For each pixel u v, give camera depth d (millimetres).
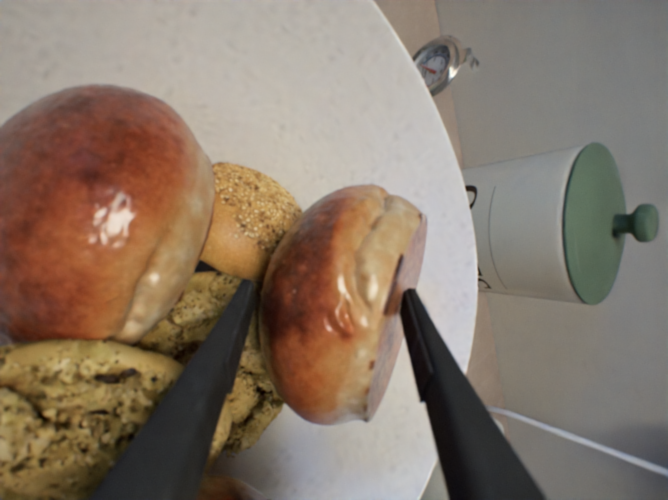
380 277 105
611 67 268
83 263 89
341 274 104
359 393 112
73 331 95
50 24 120
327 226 112
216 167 163
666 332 298
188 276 116
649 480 352
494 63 334
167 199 101
